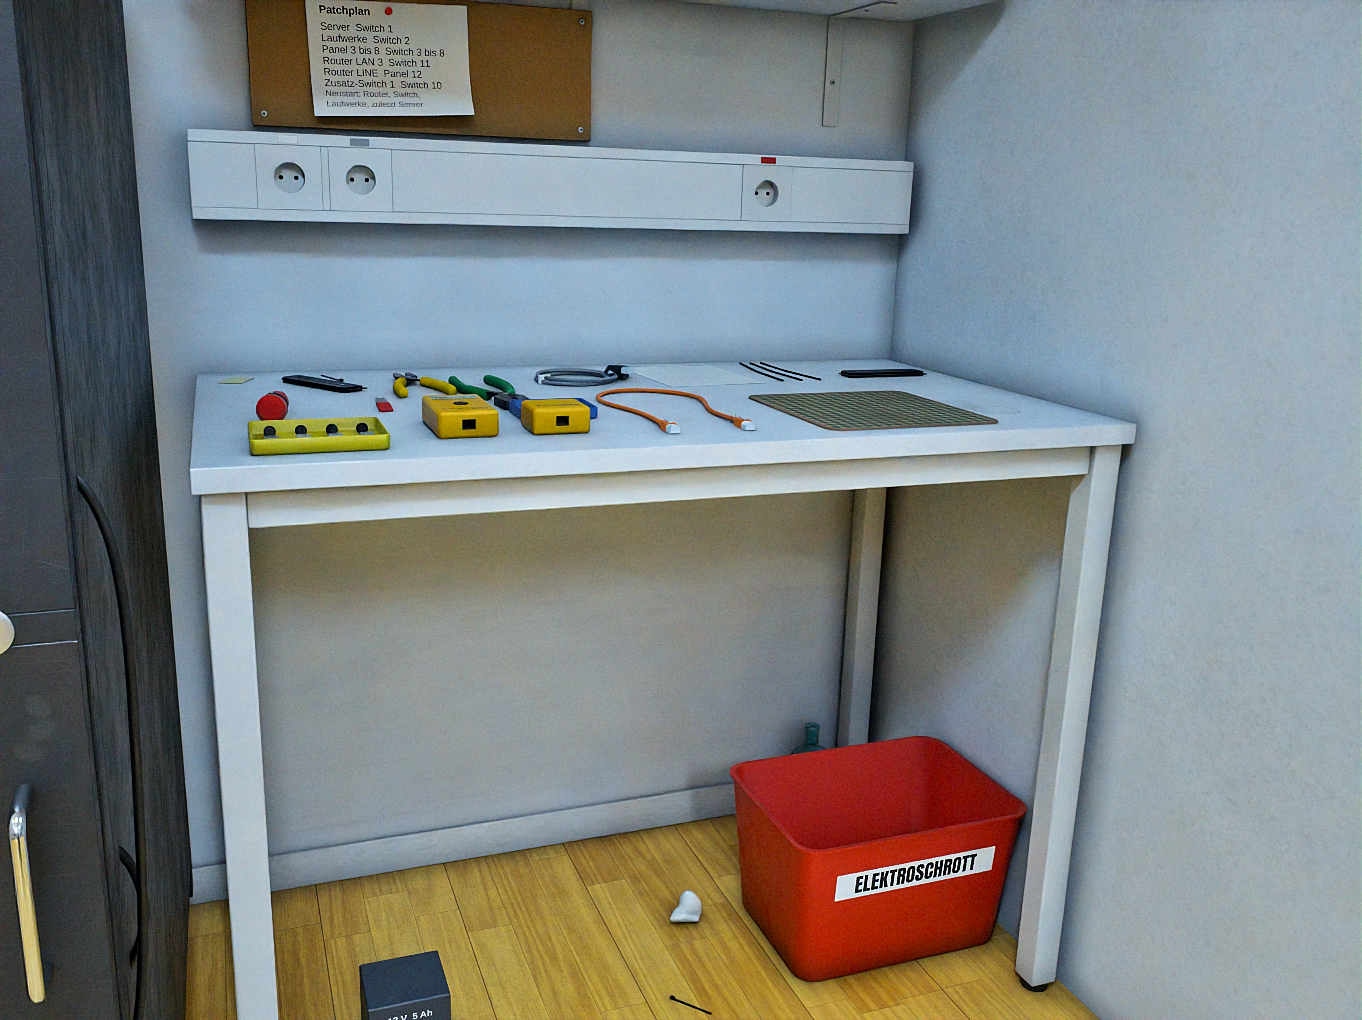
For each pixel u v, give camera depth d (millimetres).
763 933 1750
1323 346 1201
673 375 1712
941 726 1905
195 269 1574
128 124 1368
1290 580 1256
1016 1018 1583
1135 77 1421
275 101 1548
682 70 1741
